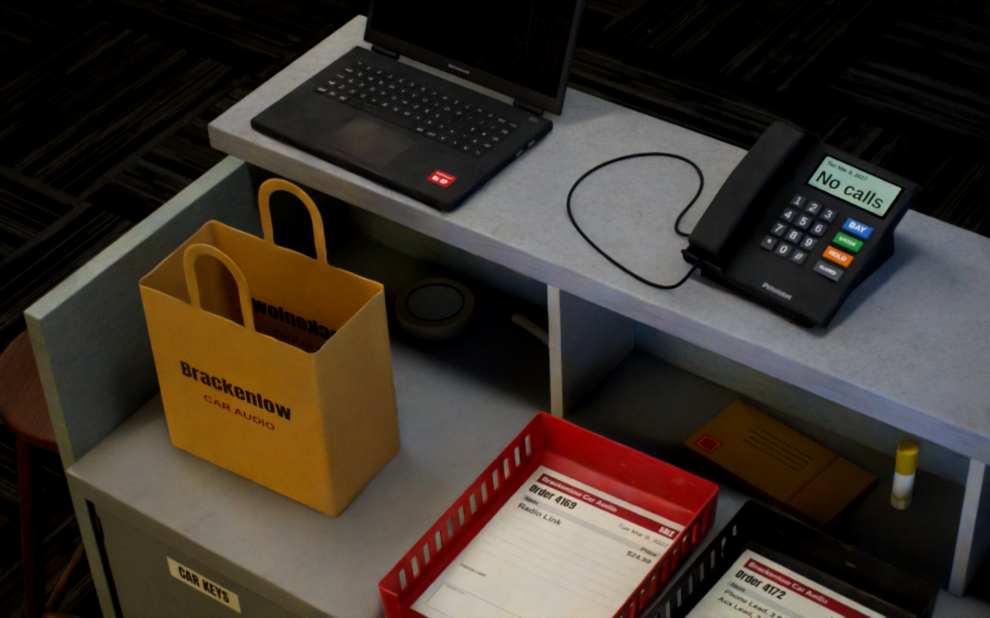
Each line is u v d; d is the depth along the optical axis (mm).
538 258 2364
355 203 2514
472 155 2495
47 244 4439
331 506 2421
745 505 2331
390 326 2707
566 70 2532
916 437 2429
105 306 2471
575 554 2363
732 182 2286
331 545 2399
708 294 2295
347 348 2320
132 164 4661
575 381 2536
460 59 2625
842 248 2242
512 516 2416
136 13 5188
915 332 2228
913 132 4623
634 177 2474
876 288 2290
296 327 2494
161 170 4636
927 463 2443
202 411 2458
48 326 2393
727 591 2298
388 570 2364
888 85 4777
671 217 2409
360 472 2448
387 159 2497
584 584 2326
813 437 2505
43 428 2888
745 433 2497
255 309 2520
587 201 2440
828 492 2411
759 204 2307
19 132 4788
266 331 2535
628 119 2571
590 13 5081
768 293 2245
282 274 2446
